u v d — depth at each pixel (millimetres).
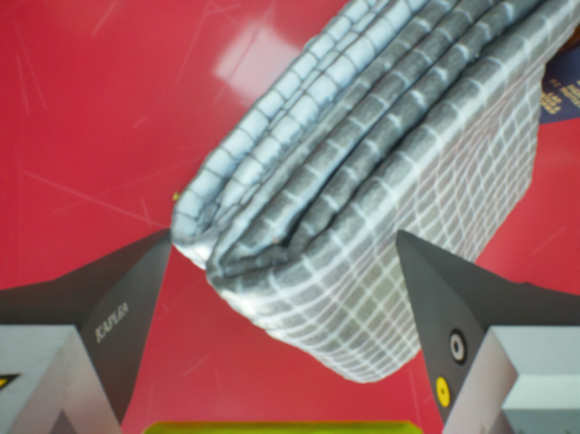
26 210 329
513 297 85
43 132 318
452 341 88
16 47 309
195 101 305
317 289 109
